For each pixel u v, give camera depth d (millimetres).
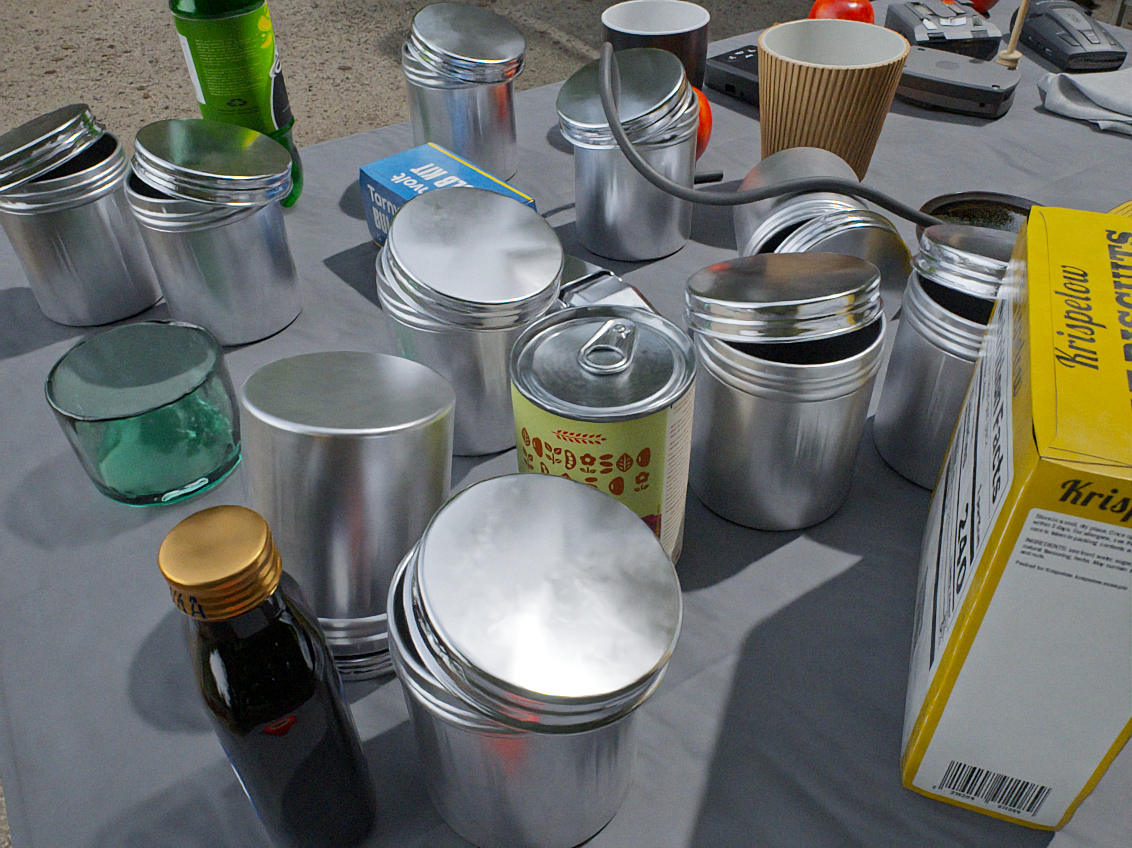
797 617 409
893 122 809
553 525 300
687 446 382
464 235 446
